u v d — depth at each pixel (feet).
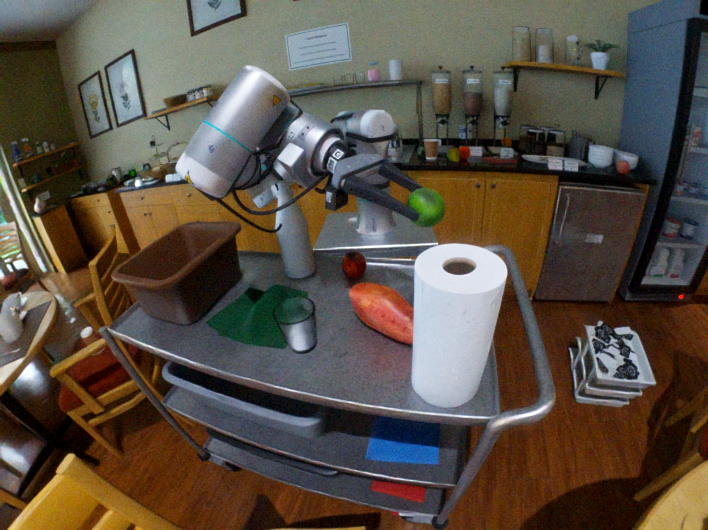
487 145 6.511
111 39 7.361
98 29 7.234
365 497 2.565
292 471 2.883
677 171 3.547
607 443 2.867
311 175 1.642
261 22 6.343
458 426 2.233
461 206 5.325
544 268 5.331
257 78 1.304
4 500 1.689
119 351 2.091
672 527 0.714
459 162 5.093
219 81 7.440
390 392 1.512
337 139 1.564
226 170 1.401
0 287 3.874
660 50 3.253
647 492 1.946
